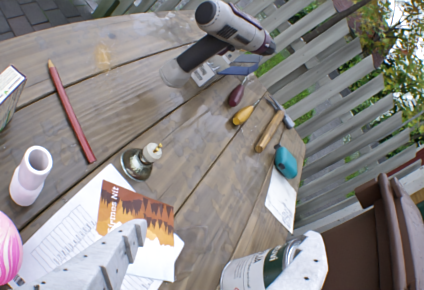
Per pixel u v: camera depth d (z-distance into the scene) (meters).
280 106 0.871
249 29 0.399
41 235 0.242
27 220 0.239
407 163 4.569
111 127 0.386
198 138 0.521
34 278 0.212
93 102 0.381
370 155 1.369
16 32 1.131
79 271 0.075
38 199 0.260
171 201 0.402
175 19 0.703
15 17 1.160
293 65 1.346
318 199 1.614
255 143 0.676
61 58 0.369
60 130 0.320
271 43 0.472
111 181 0.343
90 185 0.318
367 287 0.432
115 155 0.369
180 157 0.462
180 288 0.335
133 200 0.354
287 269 0.078
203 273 0.375
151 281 0.310
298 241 0.375
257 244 0.495
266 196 0.597
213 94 0.643
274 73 1.404
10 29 1.106
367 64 1.182
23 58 0.315
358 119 1.321
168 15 0.687
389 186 0.550
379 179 0.592
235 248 0.452
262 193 0.591
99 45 0.443
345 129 1.374
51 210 0.266
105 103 0.397
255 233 0.507
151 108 0.467
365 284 0.443
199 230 0.413
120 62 0.464
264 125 0.767
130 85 0.456
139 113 0.441
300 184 2.724
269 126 0.737
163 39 0.606
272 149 0.731
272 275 0.329
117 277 0.088
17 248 0.171
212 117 0.591
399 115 1.208
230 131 0.617
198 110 0.566
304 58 1.307
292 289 0.069
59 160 0.302
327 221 1.315
